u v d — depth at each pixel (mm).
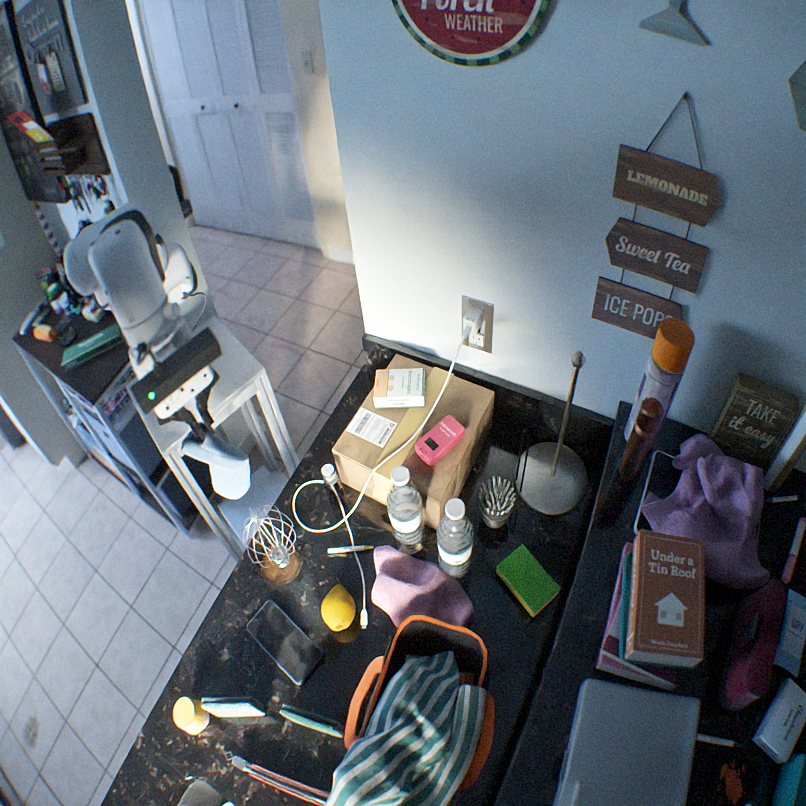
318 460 1091
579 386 978
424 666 770
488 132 716
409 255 964
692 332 702
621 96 578
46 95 1090
